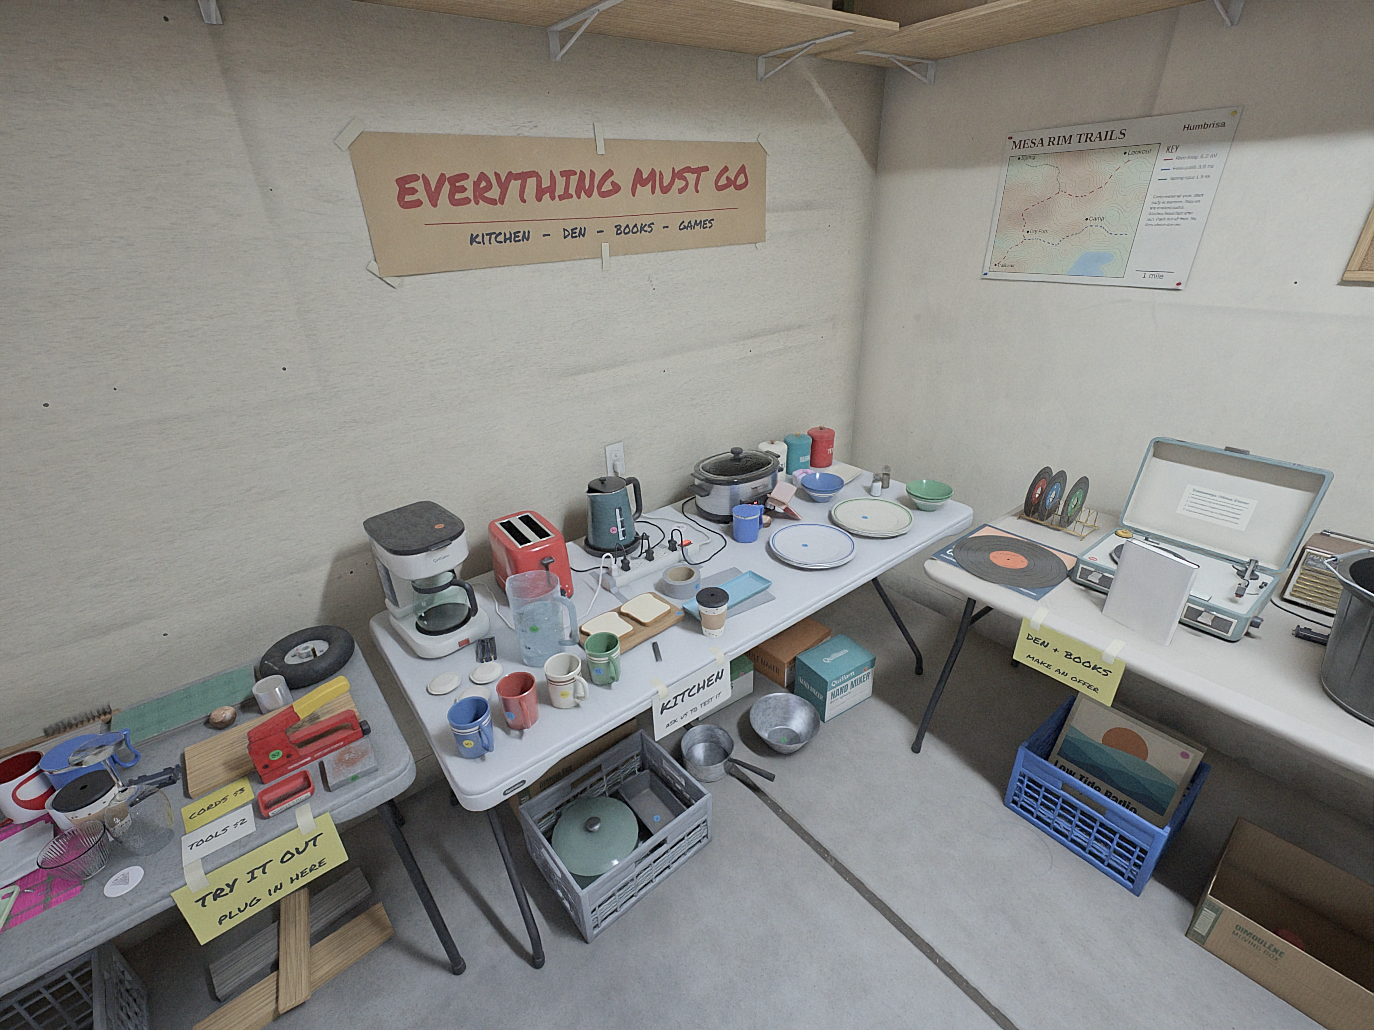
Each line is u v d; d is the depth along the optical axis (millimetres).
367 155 1409
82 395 1256
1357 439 1629
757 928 1645
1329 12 1463
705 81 1859
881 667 2525
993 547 1896
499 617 1677
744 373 2356
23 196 1126
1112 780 1882
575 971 1571
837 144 2261
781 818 1938
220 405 1397
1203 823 1872
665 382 2139
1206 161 1690
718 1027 1455
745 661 2363
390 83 1393
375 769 1228
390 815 1401
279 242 1365
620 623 1581
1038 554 1850
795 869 1783
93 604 1378
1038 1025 1440
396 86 1401
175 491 1399
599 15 1466
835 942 1608
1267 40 1547
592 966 1579
